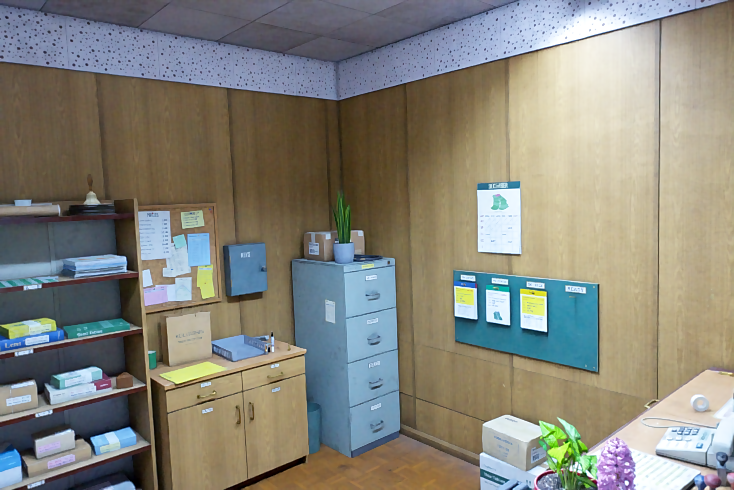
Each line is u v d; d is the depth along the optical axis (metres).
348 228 3.717
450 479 3.361
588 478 1.266
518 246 3.147
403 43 3.695
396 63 3.760
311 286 3.863
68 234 3.034
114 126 3.195
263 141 3.858
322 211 4.226
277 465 3.459
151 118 3.334
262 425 3.375
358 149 4.152
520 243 3.147
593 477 1.134
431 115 3.577
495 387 3.372
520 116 3.084
